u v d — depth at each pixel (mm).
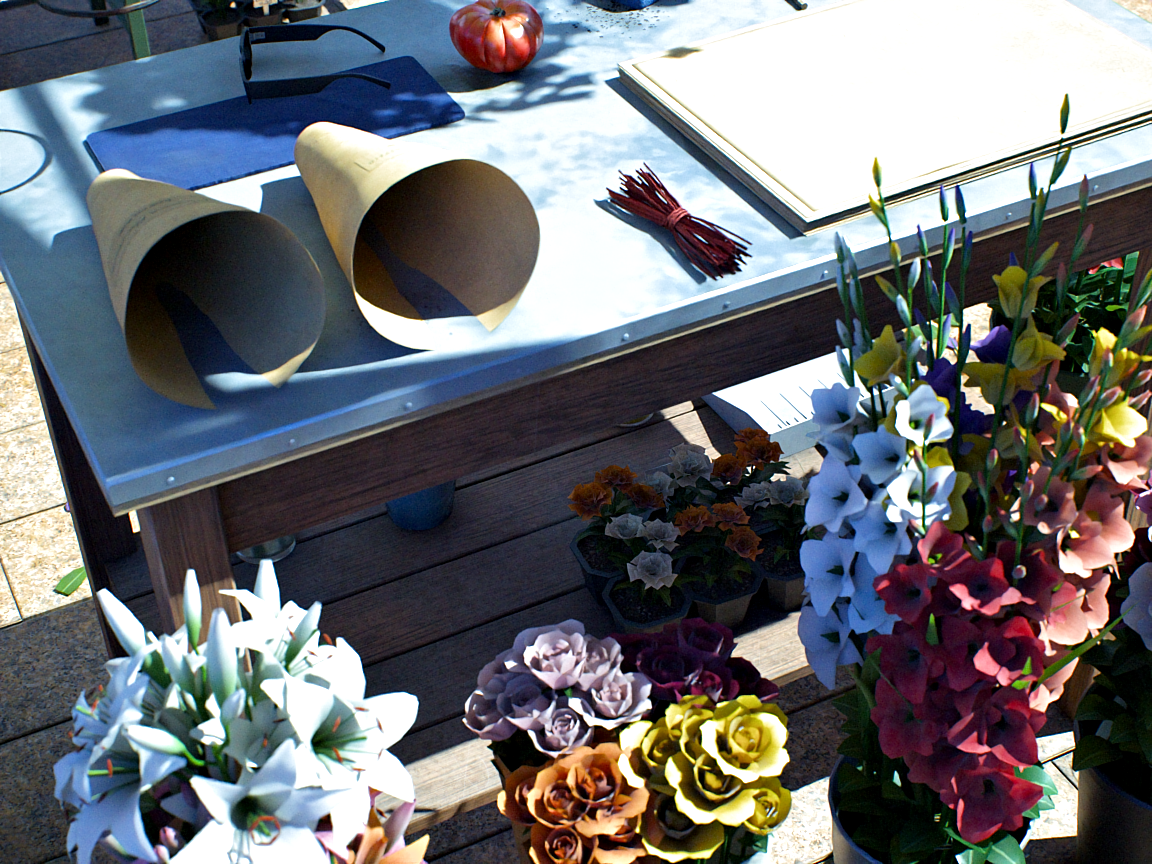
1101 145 1765
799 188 1683
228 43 1980
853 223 1668
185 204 1463
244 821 1270
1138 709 1892
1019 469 1636
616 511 2059
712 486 2082
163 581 1528
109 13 1656
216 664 1280
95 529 2168
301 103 1860
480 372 1516
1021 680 1537
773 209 1690
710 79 1850
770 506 2157
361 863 1365
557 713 1562
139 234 1438
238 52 1963
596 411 1665
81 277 1631
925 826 1775
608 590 2045
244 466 1461
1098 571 1619
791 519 2080
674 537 1972
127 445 1443
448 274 1611
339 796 1251
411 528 2230
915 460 1435
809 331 1733
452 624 2104
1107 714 1954
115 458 1431
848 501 1571
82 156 1798
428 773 1932
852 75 1849
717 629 1638
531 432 1642
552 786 1513
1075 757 1948
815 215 1649
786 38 1915
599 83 1888
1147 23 1961
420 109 1844
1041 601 1553
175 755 1262
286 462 1534
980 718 1613
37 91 1906
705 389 1713
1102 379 1481
